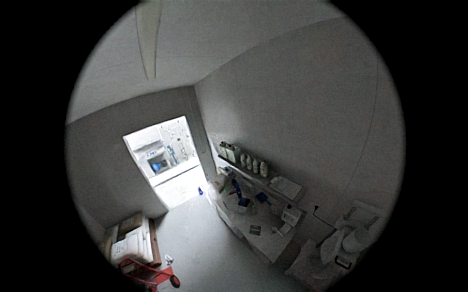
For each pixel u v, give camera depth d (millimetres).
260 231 954
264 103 975
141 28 227
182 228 1866
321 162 739
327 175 724
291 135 883
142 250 1044
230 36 576
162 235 1692
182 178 3519
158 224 1931
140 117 1572
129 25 223
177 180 3443
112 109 1219
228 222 1569
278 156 1088
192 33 461
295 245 1301
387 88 256
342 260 381
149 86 1197
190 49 646
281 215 1120
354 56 327
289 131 885
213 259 1309
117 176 1449
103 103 944
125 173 1549
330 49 407
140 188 1780
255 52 798
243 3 289
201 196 2689
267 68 793
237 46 744
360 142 470
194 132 2340
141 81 918
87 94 512
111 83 618
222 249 1461
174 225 1929
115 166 1408
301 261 834
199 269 1155
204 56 833
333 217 748
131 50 389
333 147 630
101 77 450
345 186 615
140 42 309
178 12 274
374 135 389
